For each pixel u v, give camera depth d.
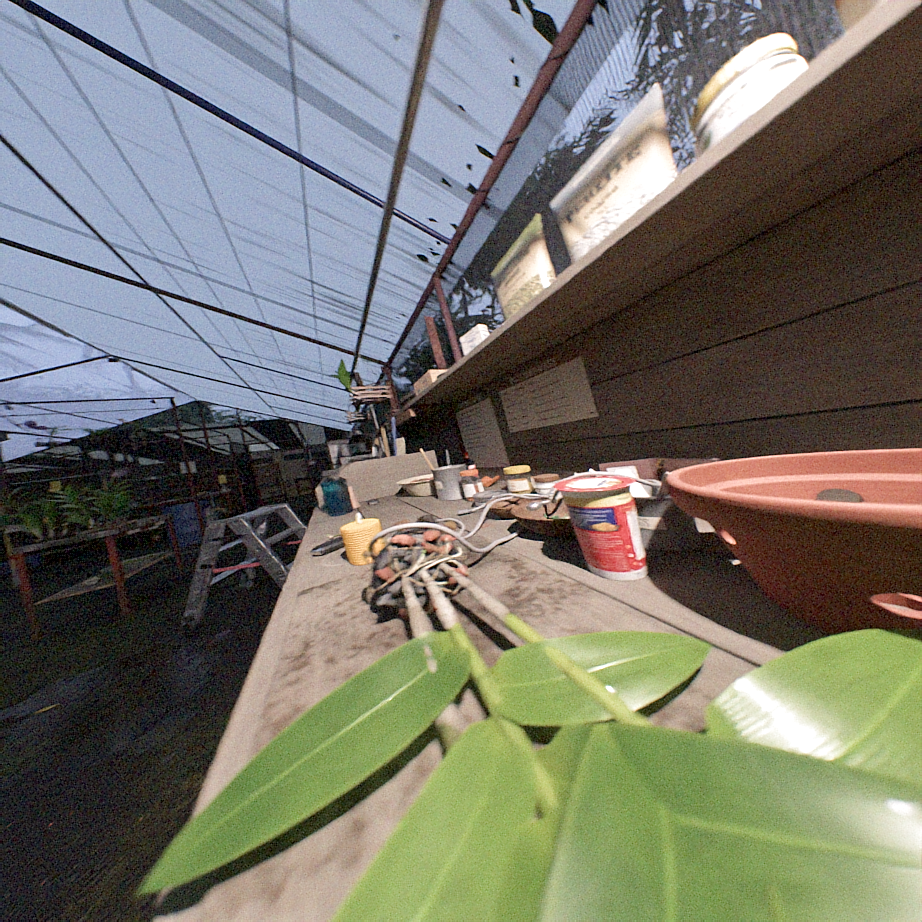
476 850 0.076
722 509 0.150
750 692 0.099
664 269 0.366
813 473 0.214
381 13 0.571
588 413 0.569
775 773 0.075
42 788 0.755
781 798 0.071
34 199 1.182
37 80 0.766
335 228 1.099
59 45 0.690
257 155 0.874
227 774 0.124
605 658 0.127
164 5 0.602
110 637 1.540
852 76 0.173
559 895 0.061
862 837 0.063
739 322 0.349
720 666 0.132
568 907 0.060
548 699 0.115
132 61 0.676
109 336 2.697
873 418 0.281
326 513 0.809
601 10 0.510
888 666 0.100
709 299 0.369
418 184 0.890
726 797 0.074
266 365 2.827
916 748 0.080
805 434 0.323
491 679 0.130
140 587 2.318
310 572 0.356
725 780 0.077
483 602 0.173
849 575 0.125
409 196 0.932
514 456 0.835
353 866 0.085
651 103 0.330
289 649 0.195
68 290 1.919
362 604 0.242
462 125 0.729
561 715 0.108
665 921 0.058
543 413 0.682
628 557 0.225
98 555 4.058
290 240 1.191
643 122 0.336
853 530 0.110
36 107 0.832
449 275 1.178
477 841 0.078
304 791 0.094
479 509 0.561
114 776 0.758
